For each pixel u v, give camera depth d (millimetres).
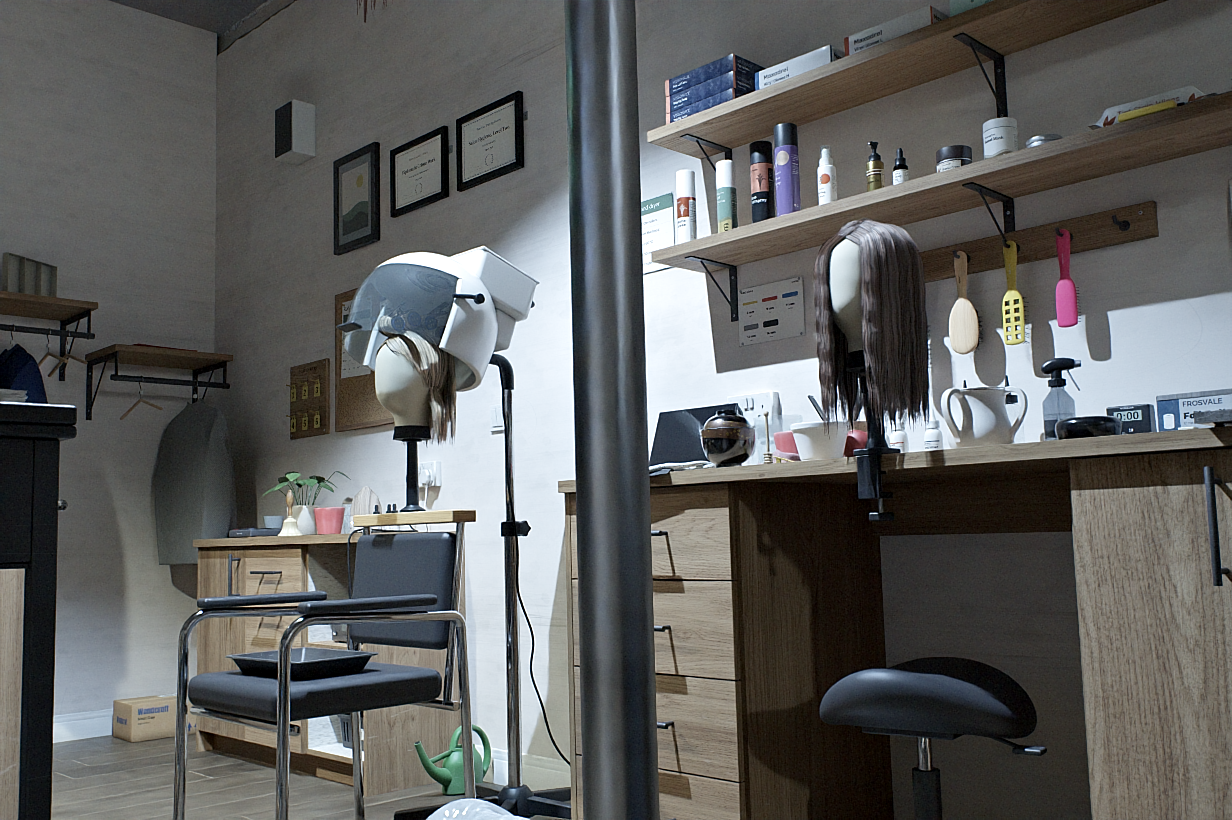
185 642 2564
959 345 2453
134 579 4859
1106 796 1716
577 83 300
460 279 2729
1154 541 1686
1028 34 2366
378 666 2595
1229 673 1603
